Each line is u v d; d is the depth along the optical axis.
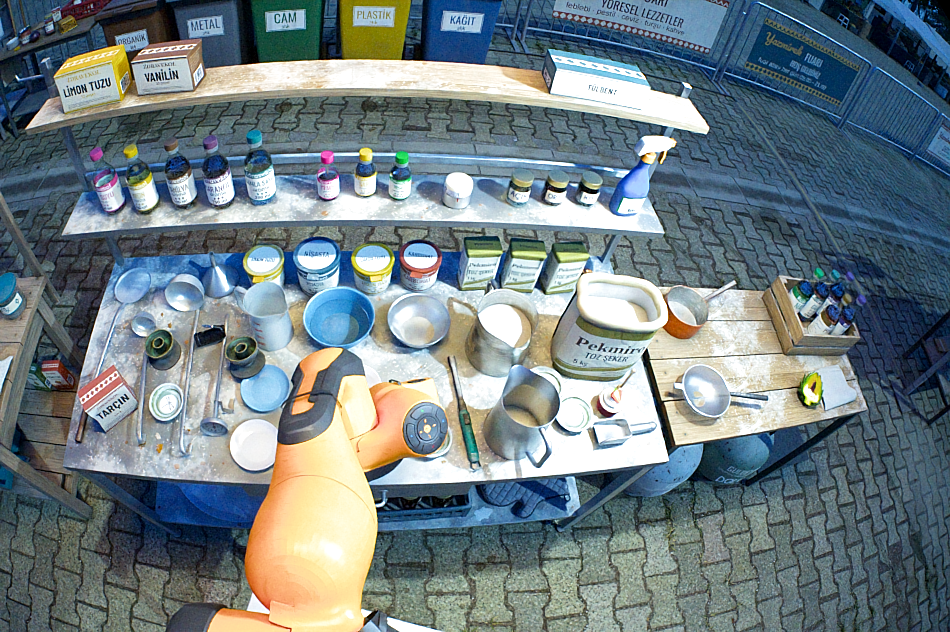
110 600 1.368
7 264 2.087
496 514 1.623
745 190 3.342
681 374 1.348
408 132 3.056
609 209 1.195
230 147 2.795
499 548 1.766
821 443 2.190
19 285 1.228
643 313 1.198
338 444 0.484
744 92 4.528
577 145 3.238
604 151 3.243
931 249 3.768
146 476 0.965
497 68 0.936
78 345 1.926
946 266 3.675
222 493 1.491
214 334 1.159
